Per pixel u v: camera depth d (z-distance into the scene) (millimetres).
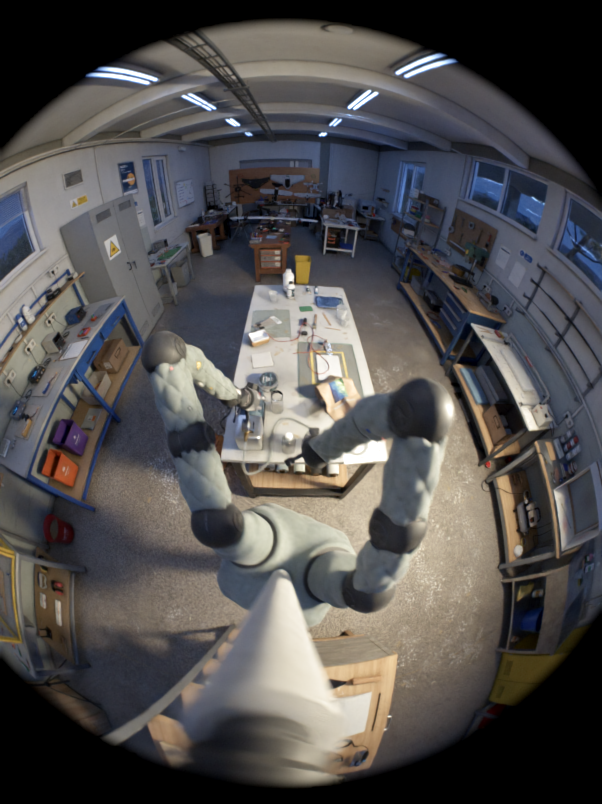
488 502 1630
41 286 1279
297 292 1911
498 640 706
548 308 1194
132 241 2100
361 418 382
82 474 1595
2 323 887
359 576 349
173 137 2358
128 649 889
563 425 1121
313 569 500
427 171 2490
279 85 883
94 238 1473
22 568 793
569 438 1022
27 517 1117
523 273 1430
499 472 1569
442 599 1193
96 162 1155
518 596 835
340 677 545
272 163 4707
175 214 3771
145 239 2986
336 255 4594
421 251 2928
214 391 670
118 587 1236
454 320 2265
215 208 5206
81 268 1702
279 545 556
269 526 582
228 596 520
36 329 1353
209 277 3924
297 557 555
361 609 334
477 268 2245
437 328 2837
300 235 5484
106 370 2237
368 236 5492
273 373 1306
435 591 1251
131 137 1399
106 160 1299
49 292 1320
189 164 3486
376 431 356
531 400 1356
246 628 95
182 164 3205
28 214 712
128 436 2065
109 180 1588
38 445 1043
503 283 1820
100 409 2002
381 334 2951
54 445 1694
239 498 1781
